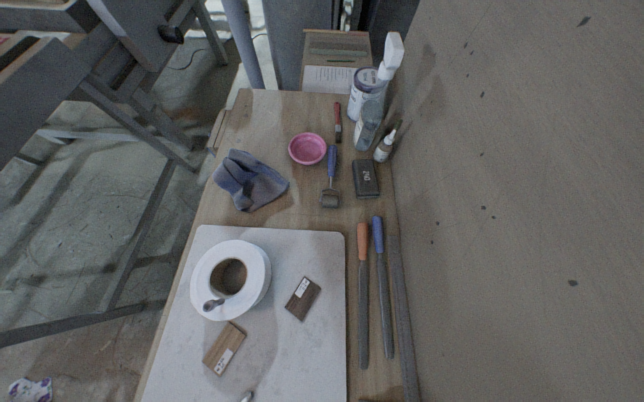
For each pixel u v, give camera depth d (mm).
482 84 226
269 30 1037
